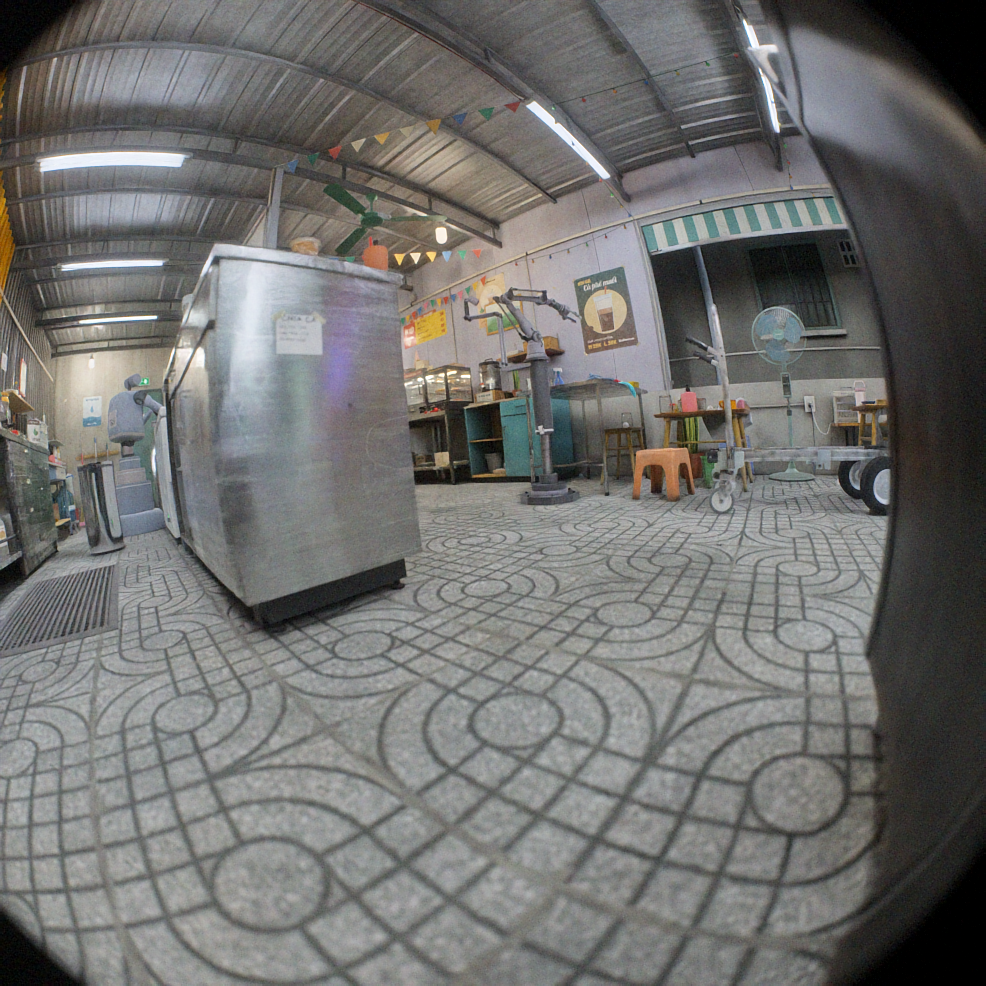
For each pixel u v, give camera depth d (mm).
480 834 303
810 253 2359
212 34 662
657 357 3035
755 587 777
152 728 423
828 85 87
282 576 813
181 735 426
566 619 813
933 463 162
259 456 774
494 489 3369
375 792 370
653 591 884
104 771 288
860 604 539
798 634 534
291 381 822
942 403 135
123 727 402
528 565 1223
